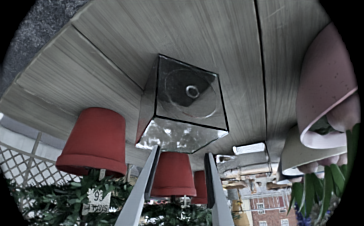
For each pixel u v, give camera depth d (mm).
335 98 93
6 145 1503
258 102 240
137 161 539
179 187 380
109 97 226
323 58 109
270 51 159
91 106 246
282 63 172
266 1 115
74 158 191
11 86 195
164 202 406
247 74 189
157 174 418
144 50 159
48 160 1934
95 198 184
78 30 139
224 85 206
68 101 232
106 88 209
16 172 1628
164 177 399
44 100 229
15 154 1673
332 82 97
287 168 283
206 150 441
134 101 236
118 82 199
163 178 398
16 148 1610
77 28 134
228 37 146
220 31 141
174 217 319
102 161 202
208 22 134
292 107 252
